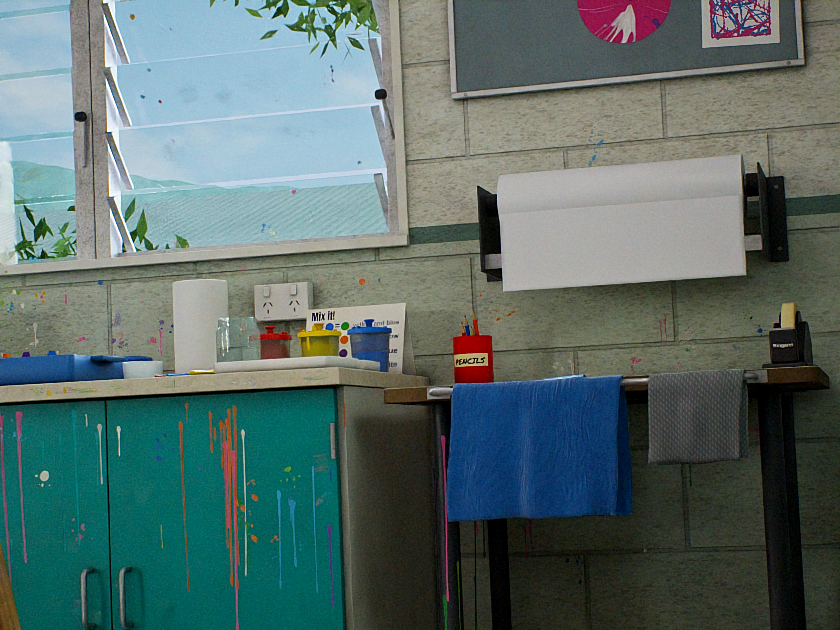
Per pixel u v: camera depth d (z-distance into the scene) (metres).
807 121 3.295
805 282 3.277
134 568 2.980
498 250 3.388
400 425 3.247
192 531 2.956
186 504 2.962
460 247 3.461
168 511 2.970
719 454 2.670
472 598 3.409
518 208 3.250
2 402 3.047
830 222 3.272
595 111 3.406
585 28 3.409
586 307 3.386
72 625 3.004
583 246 3.217
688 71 3.346
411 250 3.488
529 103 3.442
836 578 3.227
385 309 3.386
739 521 3.281
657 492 3.326
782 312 3.110
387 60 3.575
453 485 2.775
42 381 3.047
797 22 3.296
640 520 3.331
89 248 3.728
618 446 2.747
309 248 3.525
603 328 3.374
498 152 3.453
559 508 2.727
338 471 2.901
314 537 2.898
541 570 3.376
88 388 3.001
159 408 2.987
